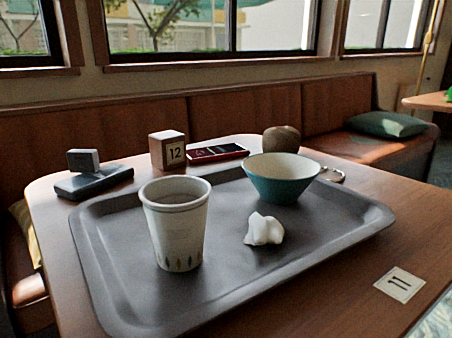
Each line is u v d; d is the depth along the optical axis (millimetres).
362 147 1716
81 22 1131
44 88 1121
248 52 1756
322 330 270
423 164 2002
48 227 437
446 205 480
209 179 558
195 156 681
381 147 1708
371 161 1547
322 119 1902
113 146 1168
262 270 340
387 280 327
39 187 569
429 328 1114
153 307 293
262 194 483
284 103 1679
